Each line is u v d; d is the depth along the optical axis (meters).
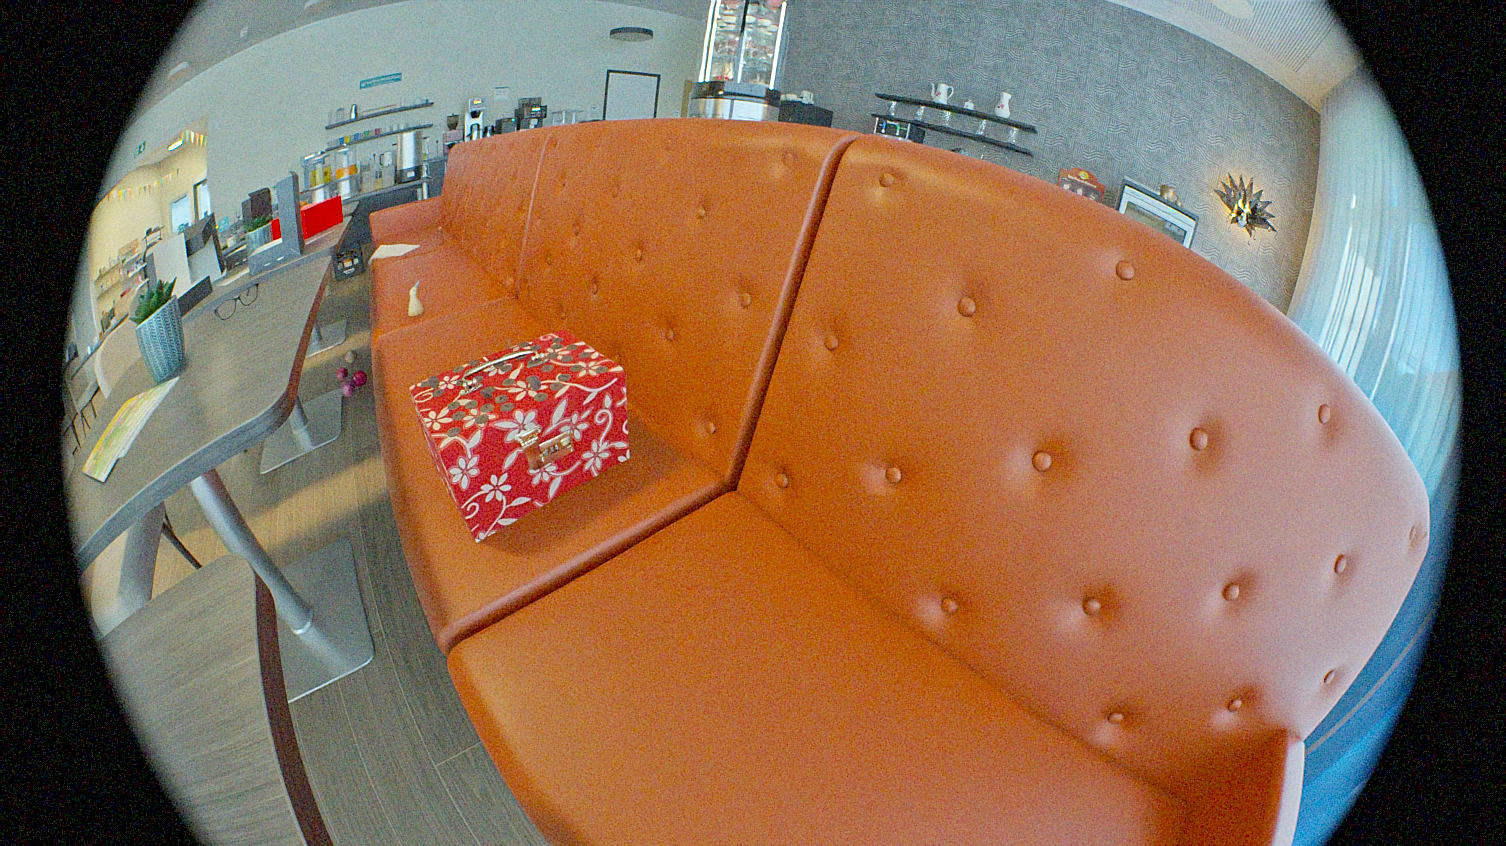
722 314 0.699
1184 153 1.861
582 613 0.493
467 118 4.025
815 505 0.631
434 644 0.755
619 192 0.845
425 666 0.703
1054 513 0.414
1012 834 0.288
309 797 0.070
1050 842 0.267
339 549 0.839
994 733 0.405
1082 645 0.393
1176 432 0.316
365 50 2.400
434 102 3.645
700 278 0.715
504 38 3.766
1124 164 2.312
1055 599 0.416
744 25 1.554
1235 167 1.537
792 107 3.716
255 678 0.089
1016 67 2.559
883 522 0.561
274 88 1.600
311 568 0.750
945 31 2.796
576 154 0.954
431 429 0.469
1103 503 0.374
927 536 0.521
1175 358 0.307
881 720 0.426
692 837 0.297
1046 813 0.302
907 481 0.540
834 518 0.610
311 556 0.778
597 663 0.442
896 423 0.532
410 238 1.971
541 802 0.295
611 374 0.635
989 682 0.471
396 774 0.472
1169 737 0.292
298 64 1.701
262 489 0.871
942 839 0.297
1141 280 0.324
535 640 0.448
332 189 2.884
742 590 0.561
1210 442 0.291
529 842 0.475
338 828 0.285
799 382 0.623
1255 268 1.723
